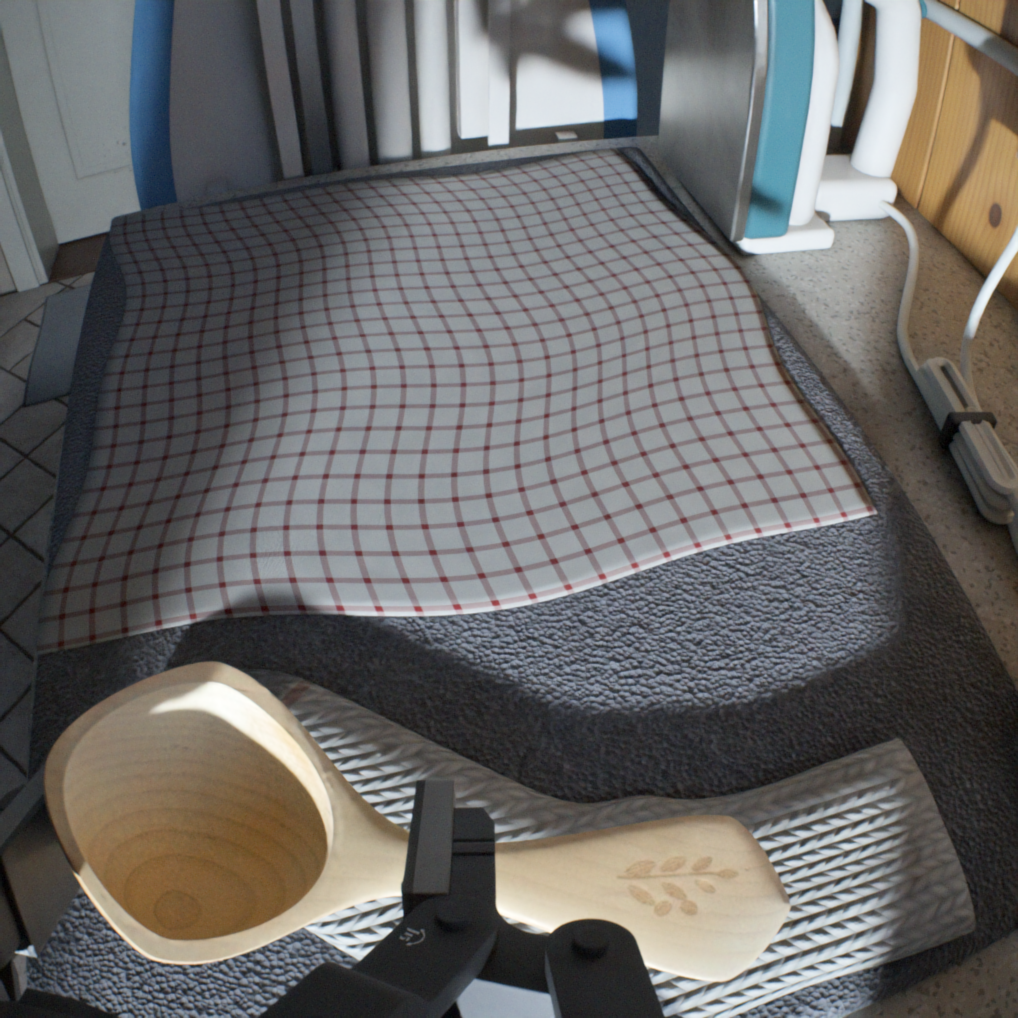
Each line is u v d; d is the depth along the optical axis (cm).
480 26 52.1
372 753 27.2
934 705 28.7
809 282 47.4
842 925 22.9
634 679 29.8
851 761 26.8
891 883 23.6
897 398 40.8
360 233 49.0
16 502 158.4
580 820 25.8
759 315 43.5
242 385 40.2
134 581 32.5
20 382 183.4
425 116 55.5
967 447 36.7
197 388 40.1
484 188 52.3
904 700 28.9
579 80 58.6
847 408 39.2
